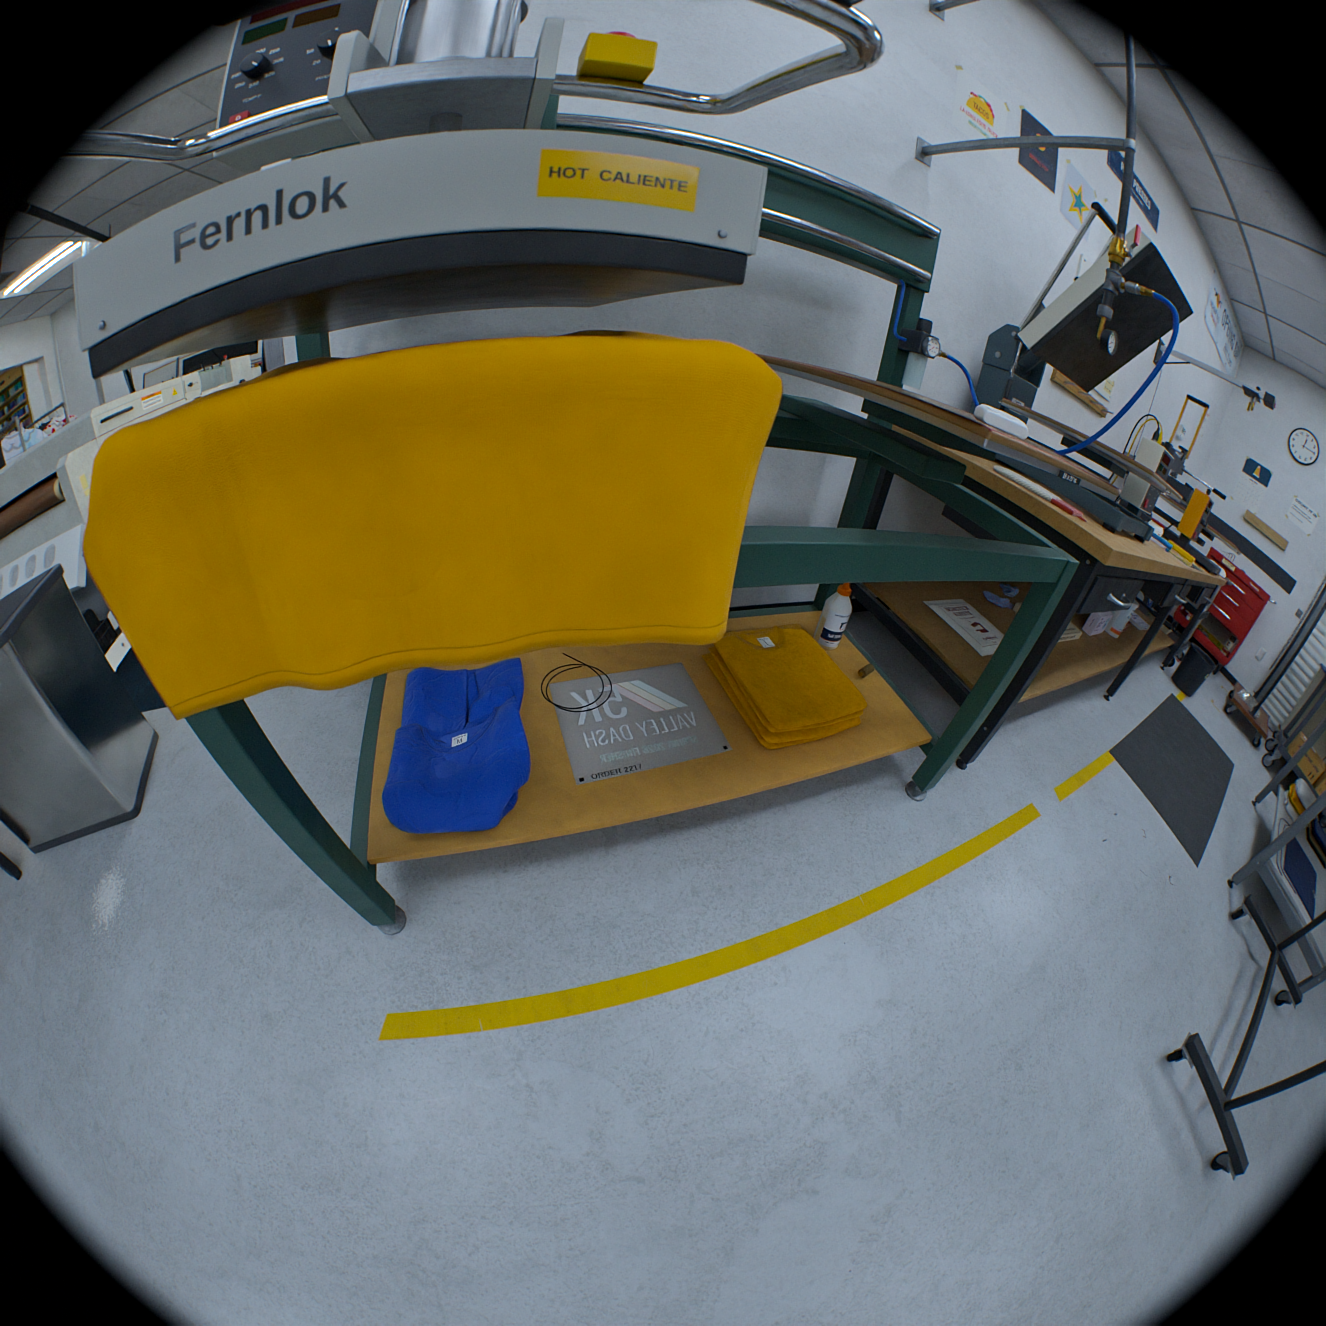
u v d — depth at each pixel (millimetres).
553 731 905
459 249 153
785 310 889
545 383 218
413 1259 281
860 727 996
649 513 289
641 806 800
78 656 558
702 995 715
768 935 808
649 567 317
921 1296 240
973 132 479
